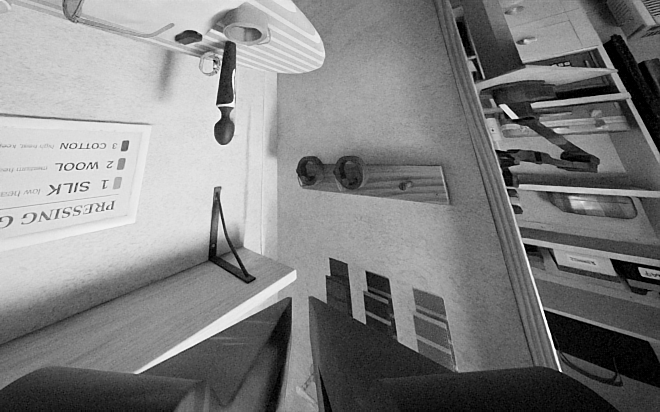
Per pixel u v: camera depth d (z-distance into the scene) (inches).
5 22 15.80
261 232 24.22
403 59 23.29
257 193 28.74
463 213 17.51
